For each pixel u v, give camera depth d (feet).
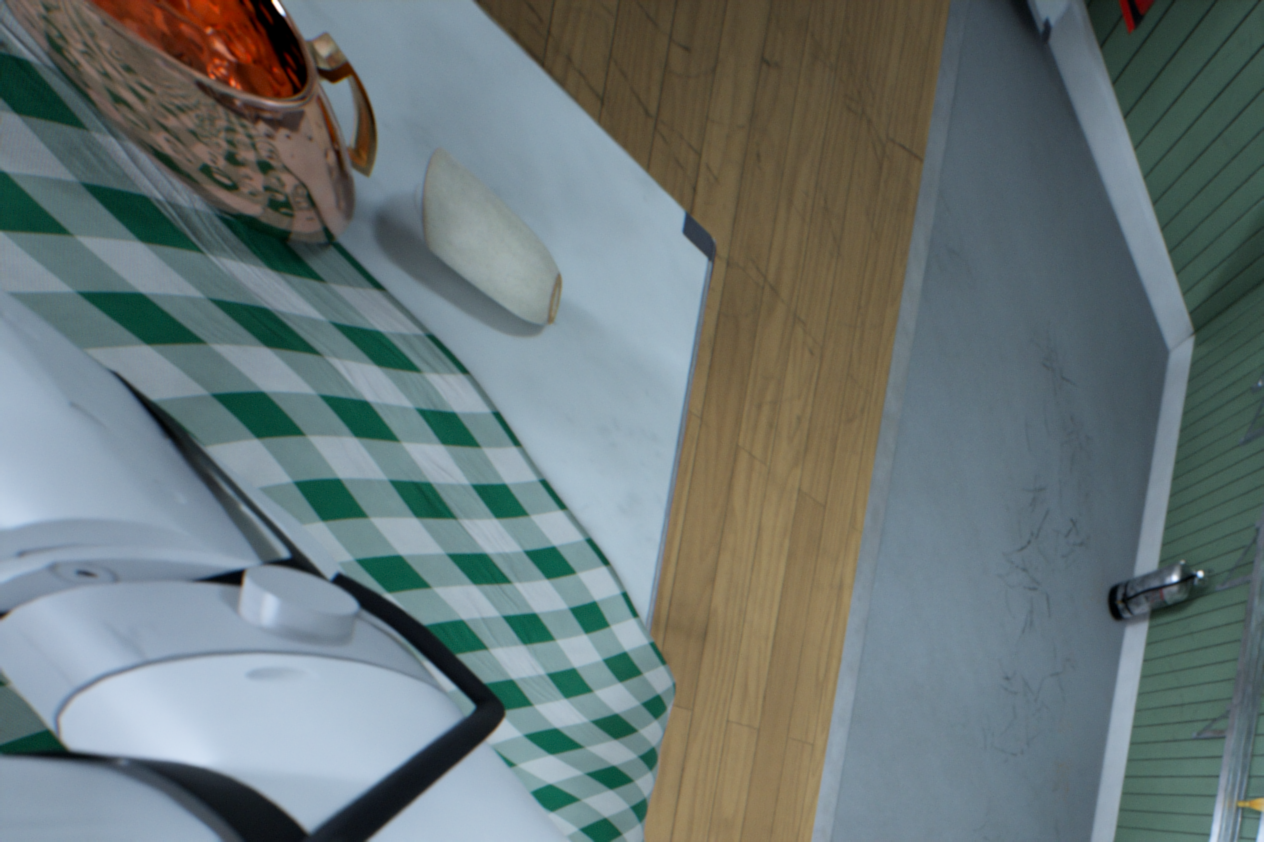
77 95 0.720
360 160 0.875
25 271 0.708
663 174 2.870
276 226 0.802
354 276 0.914
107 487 0.381
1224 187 5.967
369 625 0.504
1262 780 5.976
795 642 3.801
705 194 3.033
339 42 0.876
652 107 2.798
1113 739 7.776
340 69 0.764
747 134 3.164
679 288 1.289
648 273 1.238
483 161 1.016
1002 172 4.820
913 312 4.241
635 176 1.198
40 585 0.373
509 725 1.133
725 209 3.121
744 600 3.484
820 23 3.414
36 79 0.699
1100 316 6.357
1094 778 7.707
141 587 0.386
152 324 0.781
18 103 0.693
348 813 0.358
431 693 0.515
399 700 0.472
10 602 0.370
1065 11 4.548
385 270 0.941
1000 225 4.881
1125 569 7.666
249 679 0.398
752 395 3.367
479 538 1.072
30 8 0.594
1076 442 6.285
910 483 4.434
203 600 0.404
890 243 4.008
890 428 4.202
